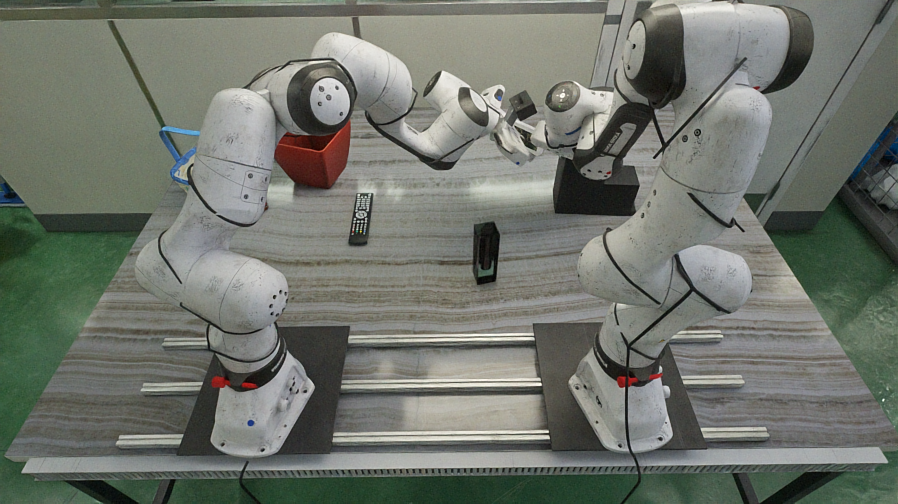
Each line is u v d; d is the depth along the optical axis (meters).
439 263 1.281
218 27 1.745
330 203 1.455
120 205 2.376
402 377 1.053
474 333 1.128
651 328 0.770
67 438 0.973
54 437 0.975
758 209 2.338
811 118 1.977
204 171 0.704
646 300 0.738
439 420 0.986
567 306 1.177
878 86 1.873
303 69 0.719
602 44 1.766
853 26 1.711
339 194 1.483
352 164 1.587
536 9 1.685
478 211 1.419
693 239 0.648
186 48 1.802
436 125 1.060
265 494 1.611
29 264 2.349
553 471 0.952
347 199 1.466
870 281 2.190
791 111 1.956
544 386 1.004
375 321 1.156
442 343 1.101
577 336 1.087
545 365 1.038
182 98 1.952
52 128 2.062
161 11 1.707
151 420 0.996
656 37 0.568
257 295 0.707
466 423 0.980
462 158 1.600
